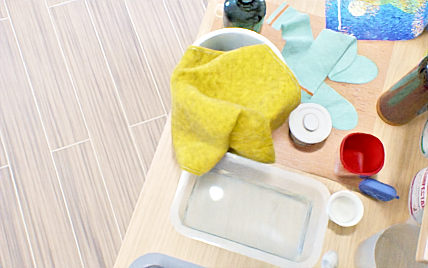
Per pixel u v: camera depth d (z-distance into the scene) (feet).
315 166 3.214
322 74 3.376
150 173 3.182
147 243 3.057
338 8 3.556
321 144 3.258
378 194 3.047
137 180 6.155
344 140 2.976
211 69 2.781
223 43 3.009
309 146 3.252
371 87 3.382
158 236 3.070
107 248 5.914
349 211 3.103
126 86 6.511
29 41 6.656
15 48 6.622
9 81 6.488
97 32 6.722
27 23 6.730
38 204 6.044
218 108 2.671
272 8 3.538
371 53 3.454
